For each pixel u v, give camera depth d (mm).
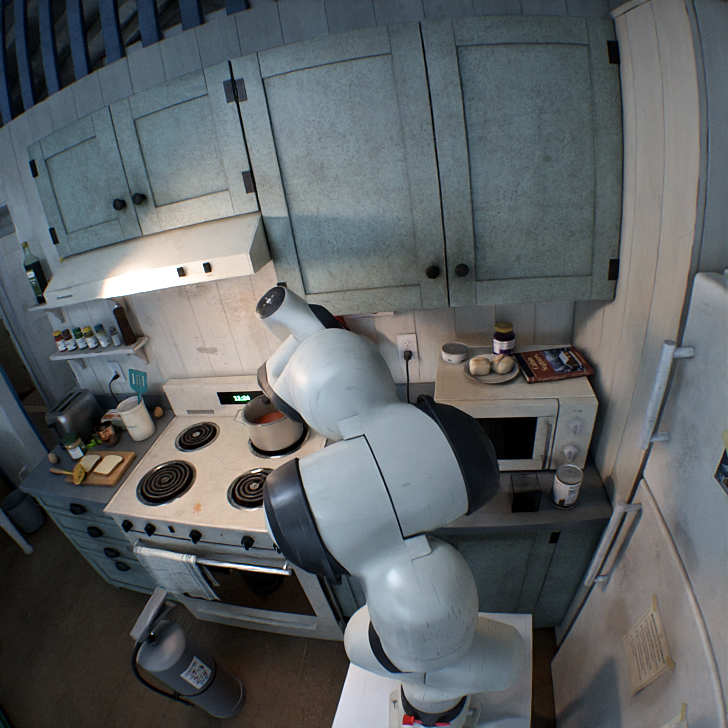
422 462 327
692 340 558
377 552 322
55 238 1111
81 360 1782
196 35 1022
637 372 865
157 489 1334
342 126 871
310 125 878
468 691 435
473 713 617
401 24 724
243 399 1652
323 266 1061
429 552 323
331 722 1279
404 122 841
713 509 483
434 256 996
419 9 923
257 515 1205
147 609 1085
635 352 871
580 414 1041
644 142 680
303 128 884
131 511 1266
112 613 1780
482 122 820
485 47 730
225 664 1537
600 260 926
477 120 820
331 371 365
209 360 1667
